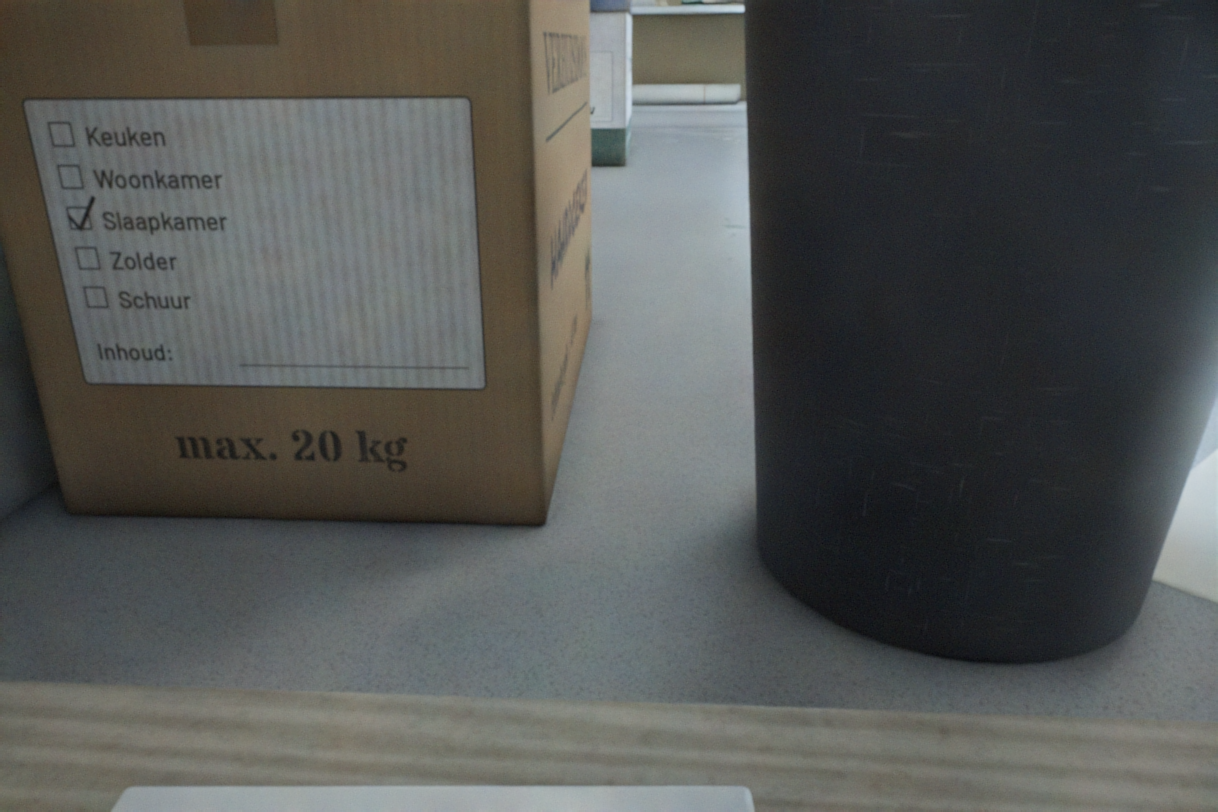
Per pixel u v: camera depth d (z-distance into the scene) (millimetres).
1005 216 364
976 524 423
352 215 520
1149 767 323
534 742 337
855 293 410
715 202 1775
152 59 495
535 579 531
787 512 495
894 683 442
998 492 414
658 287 1162
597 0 2163
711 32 3448
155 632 485
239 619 496
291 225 524
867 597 465
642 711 352
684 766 325
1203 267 373
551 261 592
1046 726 342
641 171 2211
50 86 504
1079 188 353
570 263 742
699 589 520
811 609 500
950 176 366
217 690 365
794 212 427
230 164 513
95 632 486
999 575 432
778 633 480
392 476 579
